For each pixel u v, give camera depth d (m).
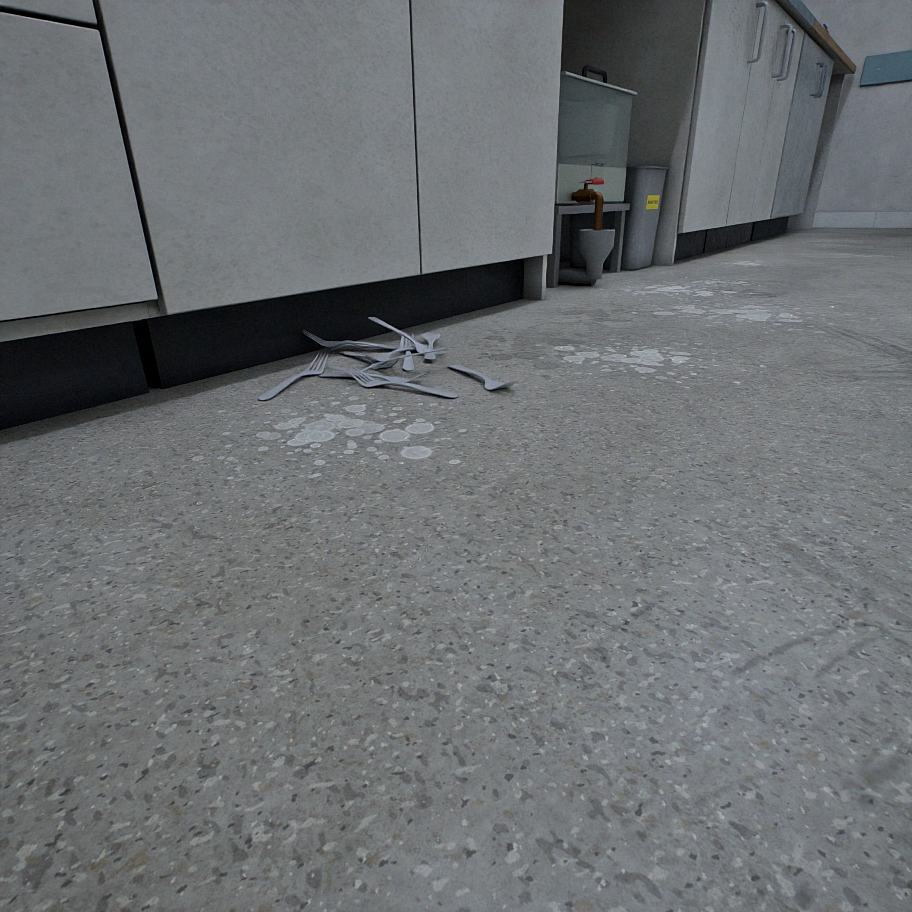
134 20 0.578
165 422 0.641
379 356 0.854
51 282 0.576
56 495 0.482
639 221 1.796
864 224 3.696
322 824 0.221
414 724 0.263
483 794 0.231
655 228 1.901
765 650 0.300
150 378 0.808
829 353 0.850
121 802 0.231
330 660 0.301
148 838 0.218
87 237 0.591
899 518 0.418
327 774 0.241
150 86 0.603
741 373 0.765
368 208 0.865
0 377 0.619
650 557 0.380
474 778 0.237
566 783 0.234
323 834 0.218
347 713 0.269
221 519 0.439
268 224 0.744
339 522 0.431
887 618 0.320
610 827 0.218
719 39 1.773
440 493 0.470
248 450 0.562
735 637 0.309
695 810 0.223
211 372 0.806
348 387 0.747
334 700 0.276
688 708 0.267
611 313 1.182
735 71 1.948
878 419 0.600
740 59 1.959
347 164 0.817
